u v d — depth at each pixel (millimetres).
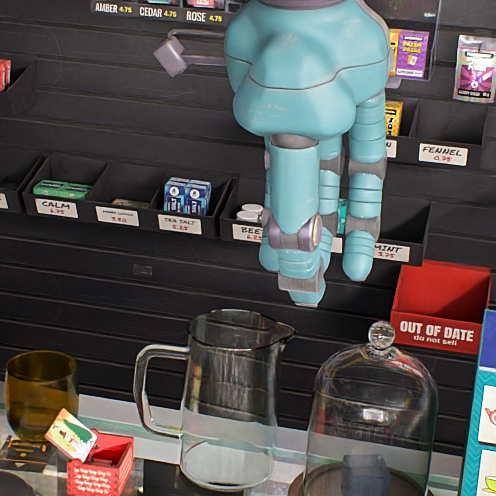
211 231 2543
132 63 2625
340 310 2723
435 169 2537
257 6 852
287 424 2844
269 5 839
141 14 2363
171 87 2607
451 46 2436
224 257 2725
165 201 2563
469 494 1050
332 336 2734
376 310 2685
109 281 2817
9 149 2749
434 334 2485
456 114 2481
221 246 2717
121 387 2915
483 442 1071
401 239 2608
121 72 2622
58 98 2679
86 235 2787
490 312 1130
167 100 2637
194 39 2573
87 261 2811
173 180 2576
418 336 2500
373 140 959
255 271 2724
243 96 854
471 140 2493
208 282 2757
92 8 2382
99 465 1154
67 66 2646
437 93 2477
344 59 848
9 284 2883
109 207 2562
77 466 1157
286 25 833
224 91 2583
